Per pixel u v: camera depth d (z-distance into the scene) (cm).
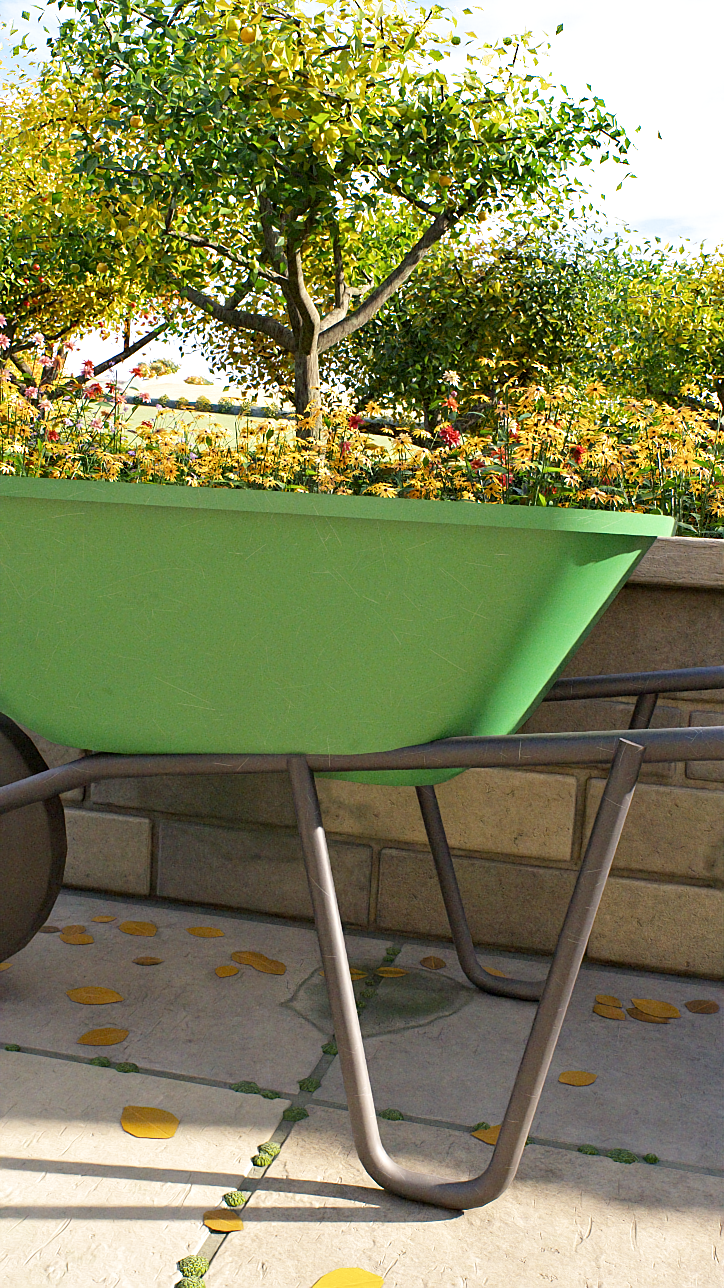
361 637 95.1
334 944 100.7
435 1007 138.5
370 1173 99.2
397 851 161.0
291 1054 124.4
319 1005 137.3
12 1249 89.4
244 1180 100.9
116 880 170.9
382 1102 115.4
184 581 97.2
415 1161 105.2
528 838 156.4
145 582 98.3
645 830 152.5
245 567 95.0
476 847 158.2
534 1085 94.8
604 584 95.5
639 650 151.1
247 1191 99.3
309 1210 96.8
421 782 103.4
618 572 97.0
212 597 97.2
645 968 155.1
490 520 86.1
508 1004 140.8
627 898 153.8
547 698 134.9
